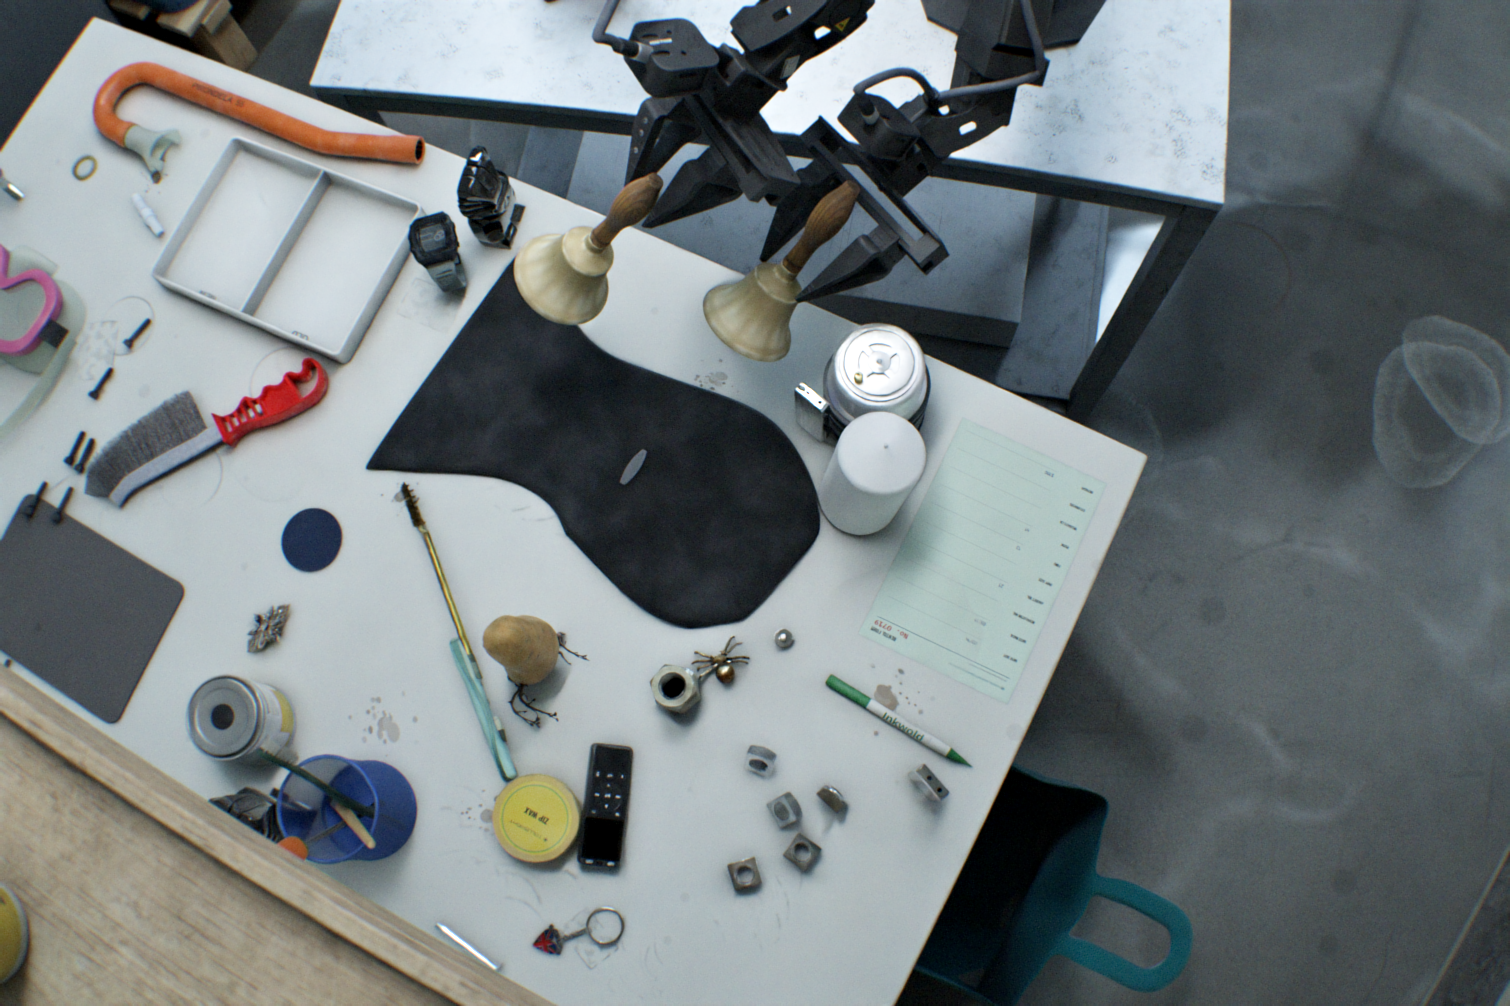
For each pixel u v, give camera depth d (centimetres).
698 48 76.0
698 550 108.3
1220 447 201.1
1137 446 201.8
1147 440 202.0
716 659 105.4
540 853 101.1
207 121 122.5
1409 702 189.5
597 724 105.8
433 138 222.1
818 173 96.4
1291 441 200.7
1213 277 208.3
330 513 111.1
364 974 36.6
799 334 113.3
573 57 122.8
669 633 107.4
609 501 109.7
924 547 108.0
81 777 38.4
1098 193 119.2
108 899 37.4
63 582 110.8
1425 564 194.6
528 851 101.2
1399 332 204.4
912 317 179.2
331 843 104.4
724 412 111.2
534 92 122.0
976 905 185.8
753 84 81.9
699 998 100.0
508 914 102.3
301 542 110.6
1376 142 213.3
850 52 121.3
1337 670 191.4
